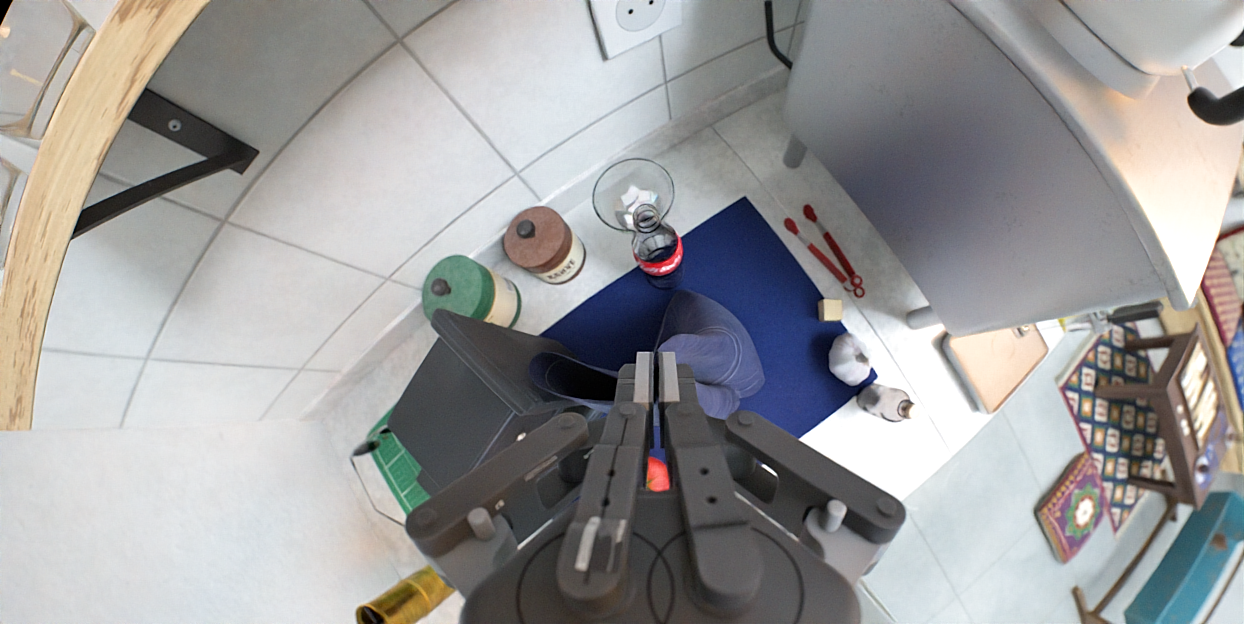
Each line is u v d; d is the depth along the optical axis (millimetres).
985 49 148
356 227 275
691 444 103
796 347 451
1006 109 162
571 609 58
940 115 210
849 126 303
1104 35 104
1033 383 1260
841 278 443
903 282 457
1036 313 229
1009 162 184
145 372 162
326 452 450
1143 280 132
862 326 453
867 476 431
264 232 200
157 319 153
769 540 76
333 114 179
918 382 442
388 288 375
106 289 100
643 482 113
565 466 108
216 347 226
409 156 258
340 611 315
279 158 170
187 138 104
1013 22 130
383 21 152
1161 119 120
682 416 114
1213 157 116
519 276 480
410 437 245
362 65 167
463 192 339
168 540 163
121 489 134
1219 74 125
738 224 472
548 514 101
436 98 230
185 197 126
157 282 138
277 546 289
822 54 266
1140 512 1129
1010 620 1130
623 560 64
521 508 90
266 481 323
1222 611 757
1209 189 113
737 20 333
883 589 1199
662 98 396
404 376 472
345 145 205
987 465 1234
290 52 124
